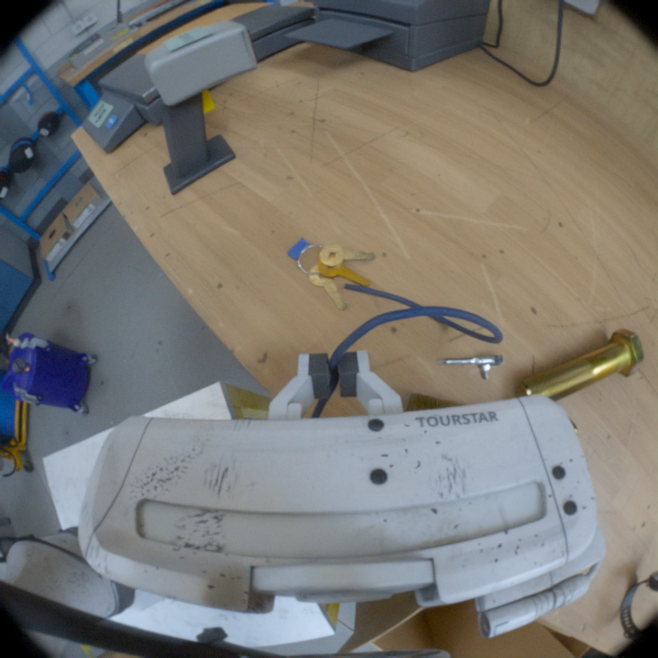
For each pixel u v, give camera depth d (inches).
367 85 13.19
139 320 50.68
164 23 31.41
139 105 12.52
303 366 5.89
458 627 23.98
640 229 9.43
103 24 33.01
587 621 5.02
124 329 50.54
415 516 3.34
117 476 3.59
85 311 53.10
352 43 10.88
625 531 6.08
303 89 13.51
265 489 3.65
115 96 13.91
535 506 3.13
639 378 7.73
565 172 10.59
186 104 8.88
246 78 14.71
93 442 14.82
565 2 7.65
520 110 12.06
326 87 13.39
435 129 11.71
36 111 37.25
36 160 46.84
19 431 44.32
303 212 10.82
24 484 42.74
